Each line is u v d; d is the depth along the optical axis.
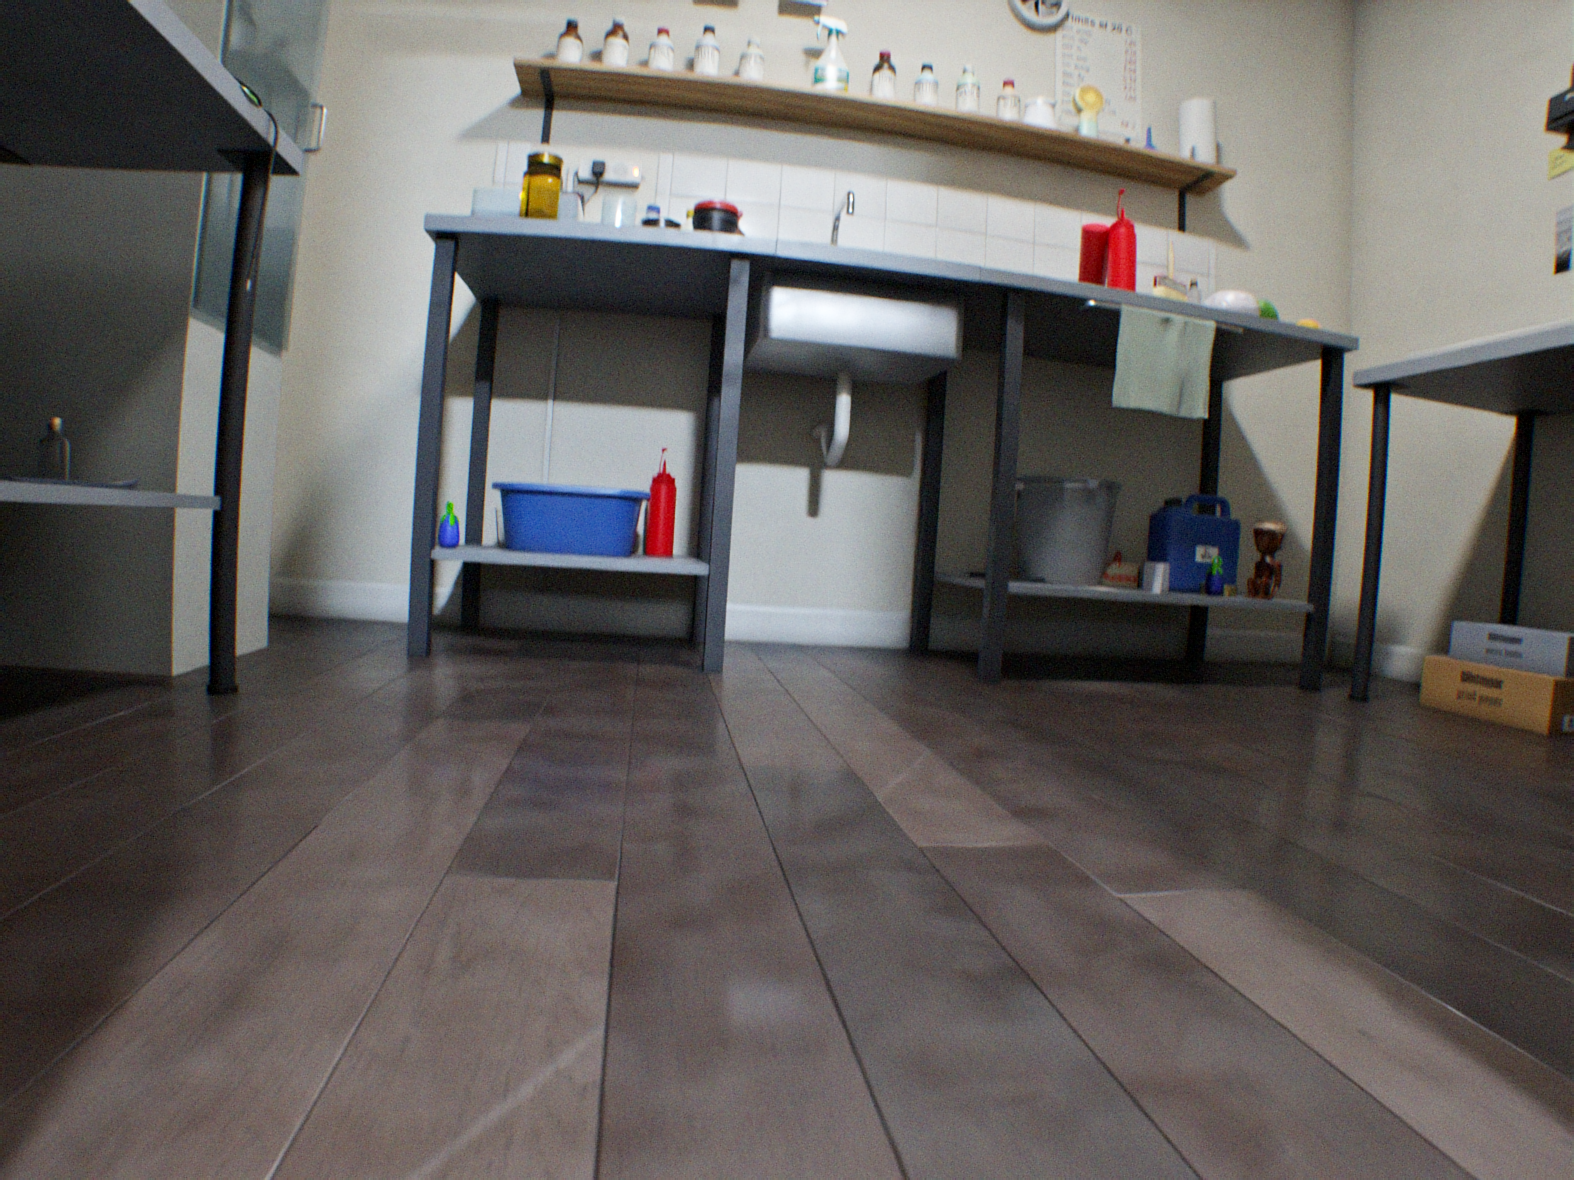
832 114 2.241
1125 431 2.495
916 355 1.871
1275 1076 0.432
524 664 1.712
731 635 2.362
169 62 0.879
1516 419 1.919
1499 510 2.038
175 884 0.573
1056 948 0.599
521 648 1.926
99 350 1.233
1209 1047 0.463
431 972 0.506
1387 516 2.431
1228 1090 0.420
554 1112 0.386
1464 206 2.143
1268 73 2.492
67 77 0.911
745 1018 0.490
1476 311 2.111
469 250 1.746
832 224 2.237
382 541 2.231
